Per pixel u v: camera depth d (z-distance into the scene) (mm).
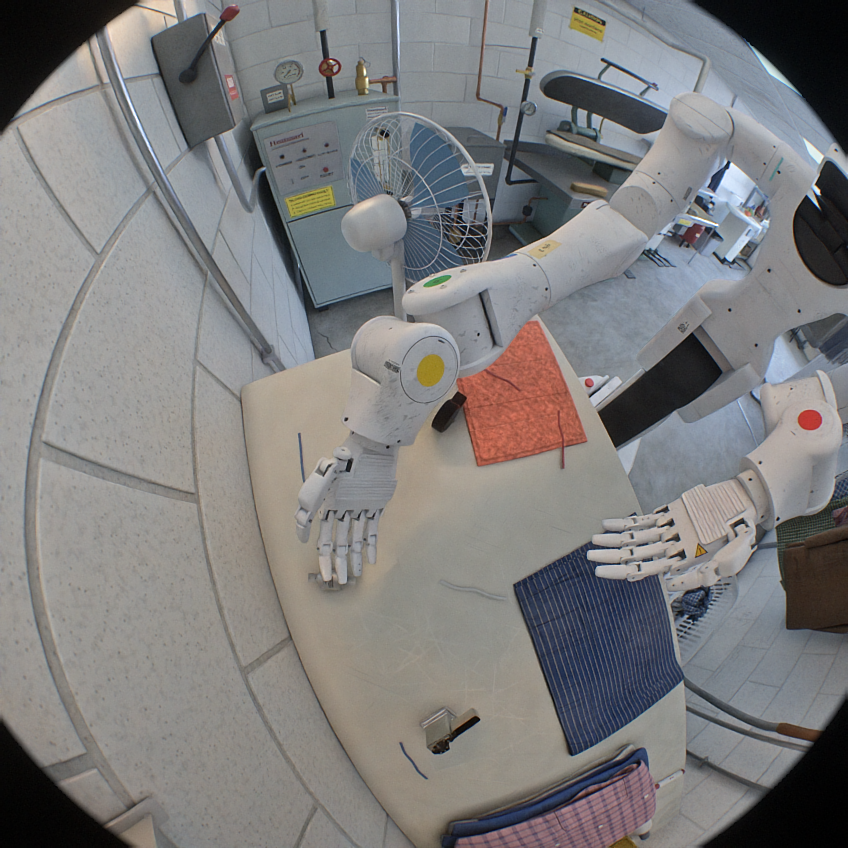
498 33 566
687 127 128
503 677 315
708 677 545
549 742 260
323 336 1587
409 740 275
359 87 666
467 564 379
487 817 179
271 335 779
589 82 625
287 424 452
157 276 256
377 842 124
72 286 117
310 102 710
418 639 340
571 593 352
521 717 285
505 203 1864
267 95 613
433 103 1027
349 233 460
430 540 391
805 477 96
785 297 164
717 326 313
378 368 247
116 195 150
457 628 346
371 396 252
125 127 113
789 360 1749
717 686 459
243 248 644
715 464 1302
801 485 100
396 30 499
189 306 339
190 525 242
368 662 326
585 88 682
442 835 169
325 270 1361
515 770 241
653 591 340
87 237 124
